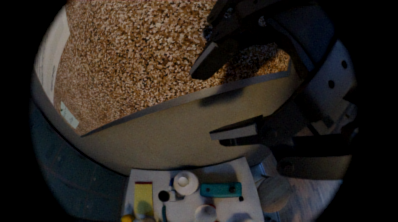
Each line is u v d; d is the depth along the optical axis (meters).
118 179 0.857
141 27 0.058
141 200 0.278
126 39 0.062
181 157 0.303
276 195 0.248
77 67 0.057
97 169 0.610
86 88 0.084
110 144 0.247
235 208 0.192
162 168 0.420
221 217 0.176
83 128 0.153
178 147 0.248
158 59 0.084
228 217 0.168
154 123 0.177
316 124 0.503
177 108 0.156
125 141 0.225
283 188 0.255
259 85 0.134
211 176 0.348
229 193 0.216
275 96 0.152
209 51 0.052
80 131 0.165
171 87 0.107
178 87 0.108
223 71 0.098
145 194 0.310
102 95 0.100
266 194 0.293
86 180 0.362
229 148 0.286
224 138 0.052
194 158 0.317
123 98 0.109
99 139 0.229
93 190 0.367
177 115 0.166
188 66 0.093
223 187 0.242
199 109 0.161
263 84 0.133
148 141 0.222
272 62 0.087
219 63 0.065
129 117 0.136
